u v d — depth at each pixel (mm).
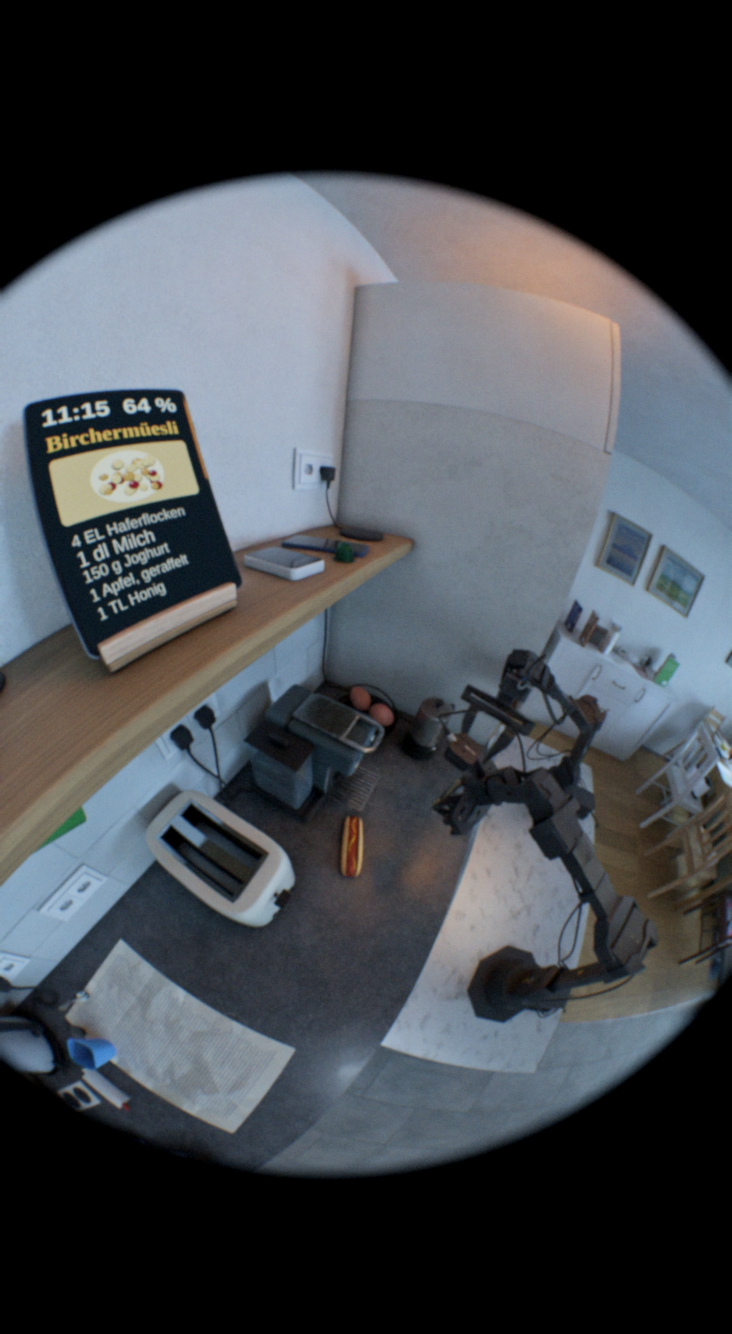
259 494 442
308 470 520
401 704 934
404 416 469
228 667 230
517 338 230
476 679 743
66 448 122
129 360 145
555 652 1785
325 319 299
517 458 408
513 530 500
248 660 251
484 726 805
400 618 771
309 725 575
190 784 558
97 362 119
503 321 214
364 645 884
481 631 666
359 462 584
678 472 594
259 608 283
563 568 477
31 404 79
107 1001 213
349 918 463
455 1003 328
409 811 669
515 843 649
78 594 161
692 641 1177
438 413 431
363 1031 264
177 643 227
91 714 157
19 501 143
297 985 343
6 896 169
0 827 80
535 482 416
